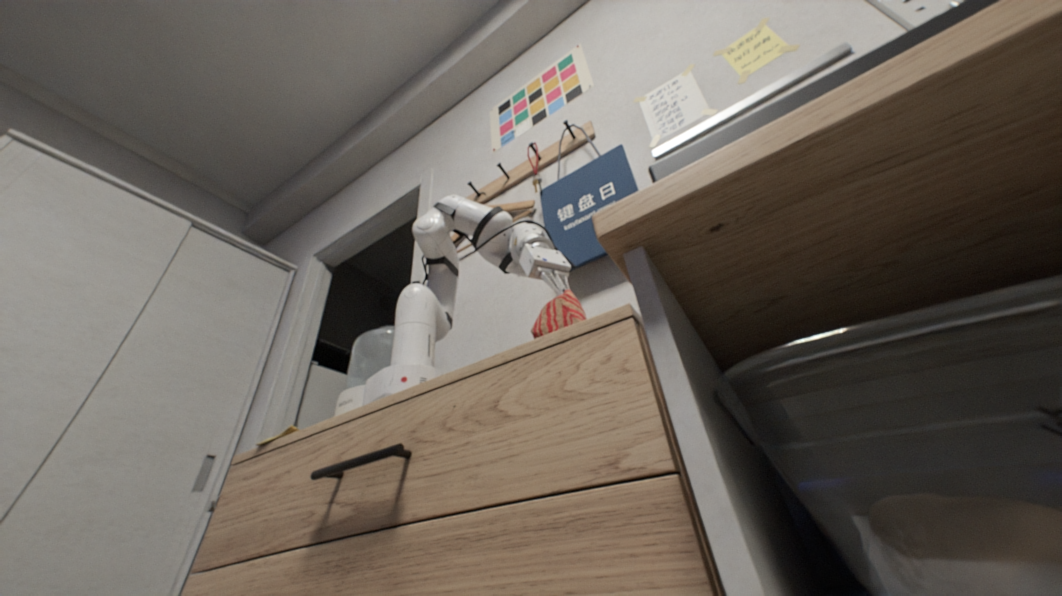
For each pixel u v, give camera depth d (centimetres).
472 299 122.4
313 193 229.4
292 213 240.3
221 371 166.5
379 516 47.4
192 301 167.6
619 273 96.1
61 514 123.9
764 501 34.2
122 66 193.5
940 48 21.7
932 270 36.4
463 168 161.6
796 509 58.4
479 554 38.3
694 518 31.3
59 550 121.8
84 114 209.0
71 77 197.1
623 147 107.1
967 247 34.0
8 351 125.8
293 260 220.7
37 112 198.9
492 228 88.8
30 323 130.8
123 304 148.6
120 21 180.2
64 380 131.4
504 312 112.1
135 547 132.2
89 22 180.6
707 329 42.4
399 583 41.9
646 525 31.6
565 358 42.6
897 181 27.0
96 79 197.8
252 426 159.8
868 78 23.0
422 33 187.3
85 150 206.0
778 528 35.1
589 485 35.4
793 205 27.9
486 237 90.0
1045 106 23.7
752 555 19.5
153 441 143.1
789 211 28.3
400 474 48.5
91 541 126.3
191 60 191.8
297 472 60.1
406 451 48.4
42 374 128.7
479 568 37.7
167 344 155.7
